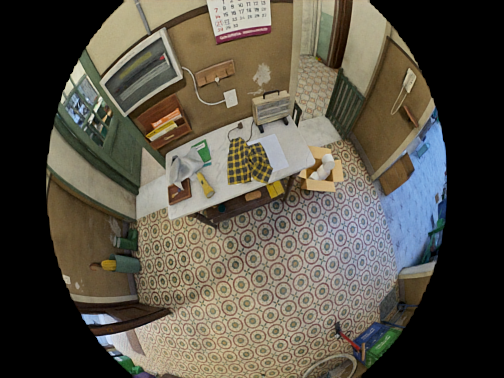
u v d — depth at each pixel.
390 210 1.342
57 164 0.416
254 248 1.478
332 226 1.440
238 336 1.138
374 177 1.463
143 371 0.709
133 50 0.335
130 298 1.184
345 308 1.072
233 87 0.810
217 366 0.969
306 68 2.515
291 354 0.970
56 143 0.371
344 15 1.232
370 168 1.504
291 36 0.583
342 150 1.744
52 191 0.366
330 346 0.908
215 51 0.582
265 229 1.534
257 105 0.814
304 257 1.377
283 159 0.889
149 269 1.481
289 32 0.560
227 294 1.332
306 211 1.542
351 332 0.911
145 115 0.704
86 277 0.623
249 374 0.899
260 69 0.750
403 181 1.037
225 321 1.218
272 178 0.855
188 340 1.125
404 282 0.810
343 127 1.652
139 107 0.647
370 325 0.854
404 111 0.687
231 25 0.474
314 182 1.388
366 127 1.372
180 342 1.107
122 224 1.592
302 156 0.882
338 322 1.015
